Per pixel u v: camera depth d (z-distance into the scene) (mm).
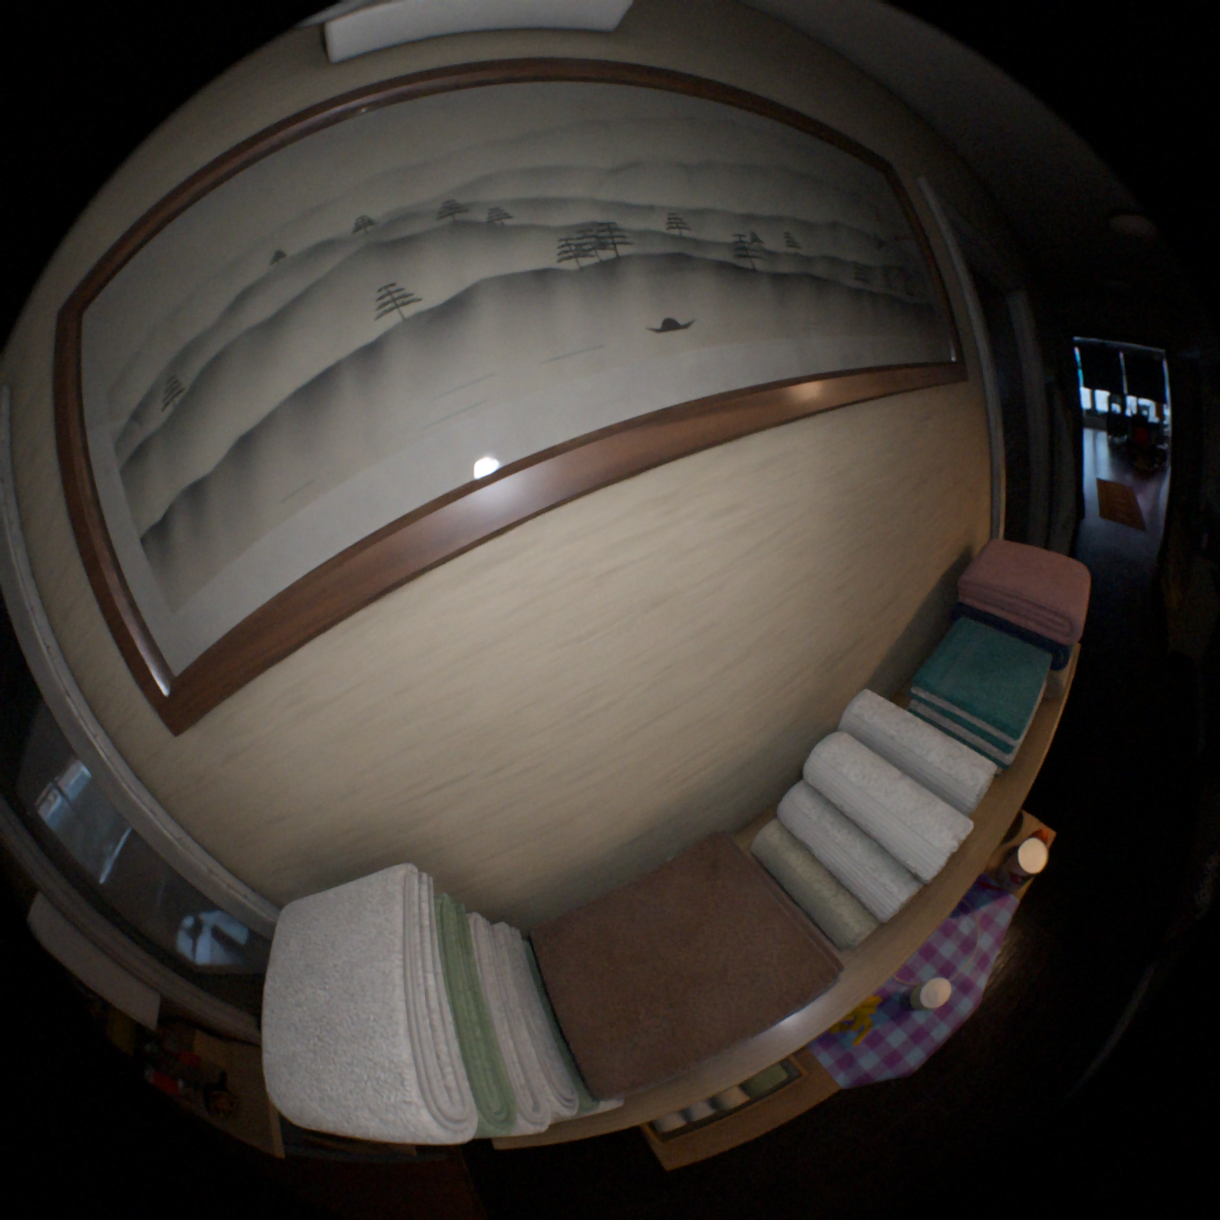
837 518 287
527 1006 177
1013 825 434
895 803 208
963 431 359
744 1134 172
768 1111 207
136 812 103
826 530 285
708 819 349
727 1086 131
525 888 288
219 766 154
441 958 152
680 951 196
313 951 117
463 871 256
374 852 220
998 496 447
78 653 74
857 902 215
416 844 232
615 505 213
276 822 181
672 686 270
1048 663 249
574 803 273
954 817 172
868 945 203
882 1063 202
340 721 187
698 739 300
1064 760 865
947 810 180
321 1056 53
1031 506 881
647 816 310
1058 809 730
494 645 212
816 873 257
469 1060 92
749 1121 198
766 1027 129
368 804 208
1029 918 490
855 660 364
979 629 353
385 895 160
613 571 226
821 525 281
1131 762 501
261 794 172
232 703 153
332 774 193
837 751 271
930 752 224
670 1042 135
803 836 274
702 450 222
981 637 341
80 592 71
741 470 237
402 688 198
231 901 157
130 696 109
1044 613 266
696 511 234
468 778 232
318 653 172
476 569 195
